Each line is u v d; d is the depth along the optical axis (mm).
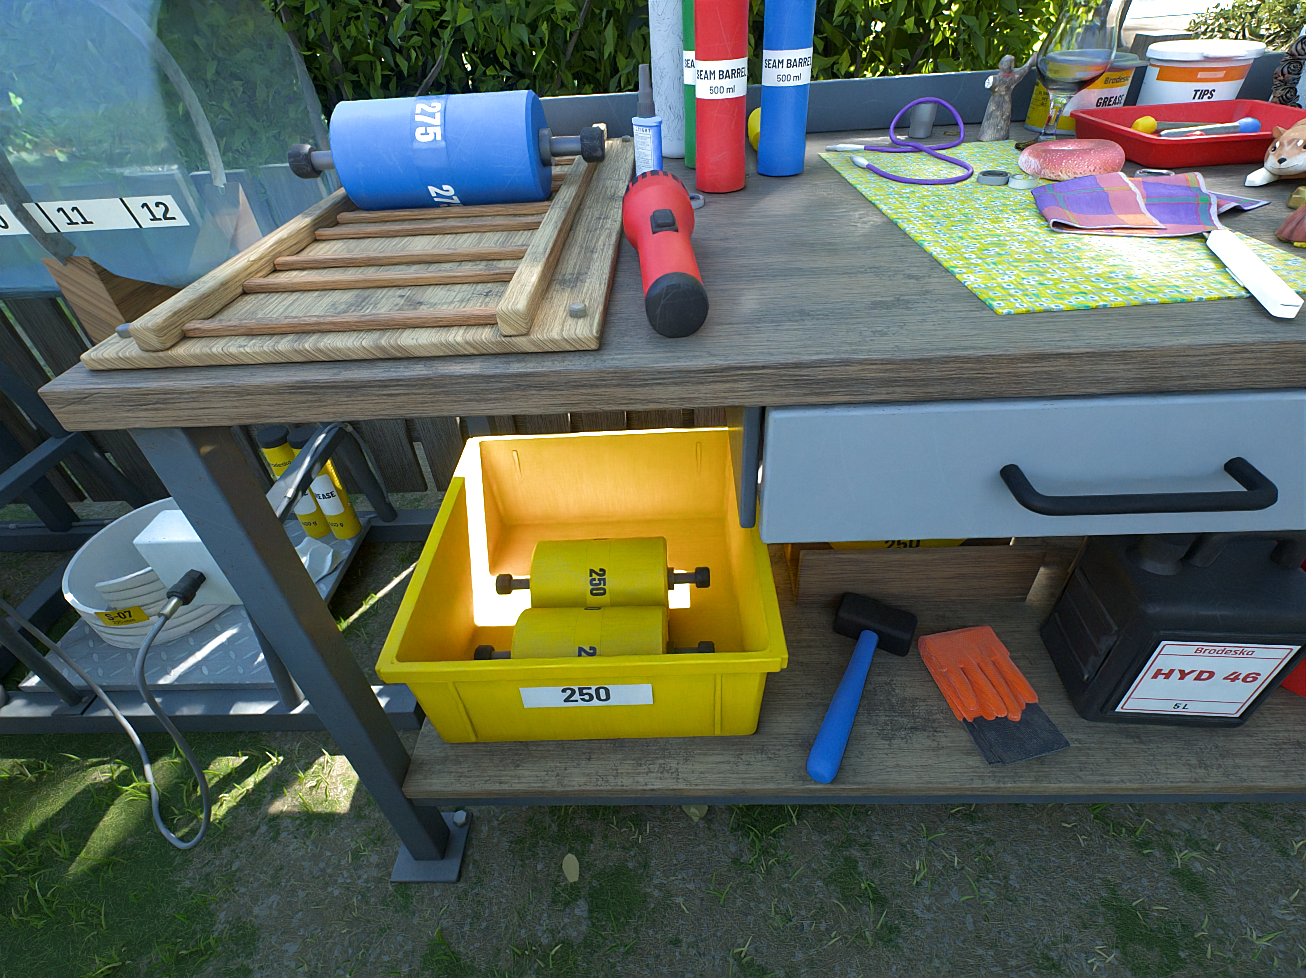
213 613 1138
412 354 400
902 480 427
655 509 1077
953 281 451
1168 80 761
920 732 764
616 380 385
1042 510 389
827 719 748
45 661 982
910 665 837
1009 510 441
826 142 826
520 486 1052
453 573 859
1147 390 382
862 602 865
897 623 834
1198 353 366
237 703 1024
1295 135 552
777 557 1004
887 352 375
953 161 696
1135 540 703
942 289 441
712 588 956
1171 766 716
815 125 869
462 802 771
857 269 479
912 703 794
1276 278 394
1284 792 704
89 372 414
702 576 878
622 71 1995
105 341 421
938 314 411
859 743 757
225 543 504
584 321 404
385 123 564
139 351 406
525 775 750
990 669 786
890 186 642
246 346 403
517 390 391
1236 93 757
